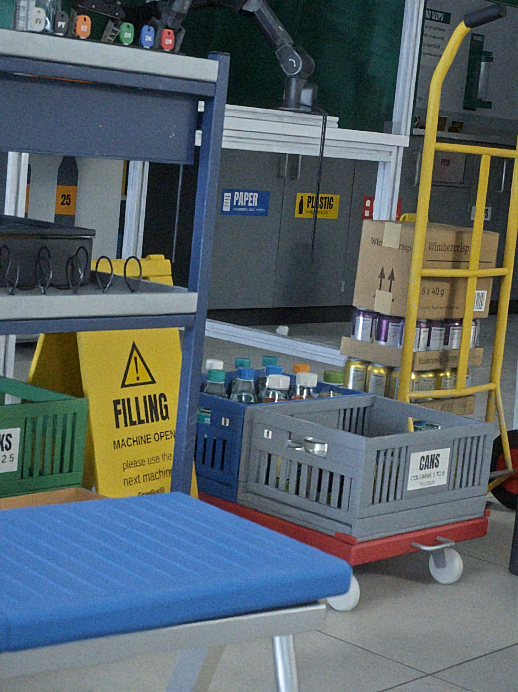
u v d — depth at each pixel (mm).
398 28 4360
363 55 4439
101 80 2062
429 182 3225
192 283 2283
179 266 6250
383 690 2326
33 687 2199
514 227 3508
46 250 2330
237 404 2819
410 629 2628
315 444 2847
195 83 2197
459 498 2829
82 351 2565
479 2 8324
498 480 3569
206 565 1214
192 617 1160
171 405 2751
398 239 3337
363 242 3409
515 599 2869
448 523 2817
